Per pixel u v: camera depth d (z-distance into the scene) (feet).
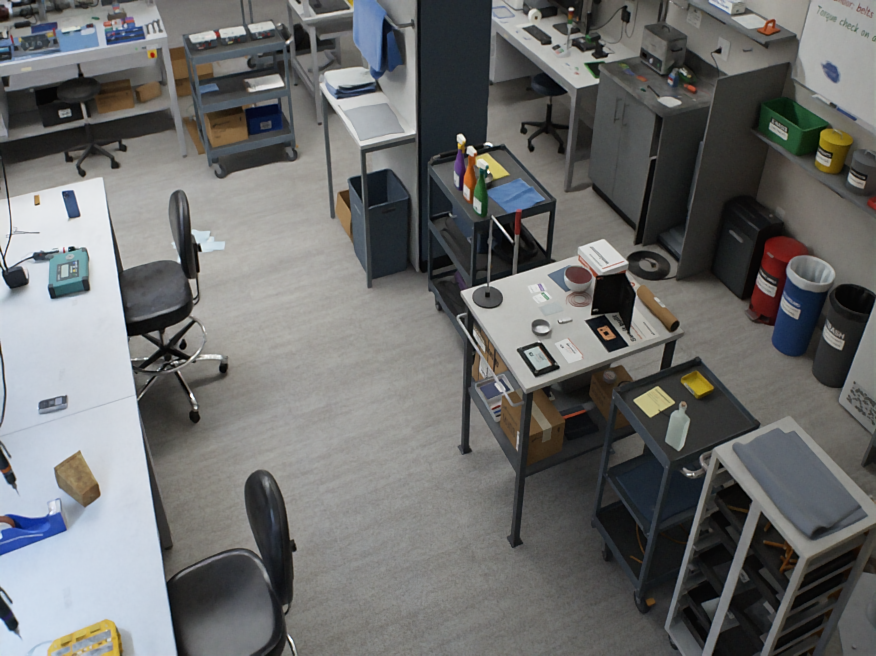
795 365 15.626
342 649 11.303
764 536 9.253
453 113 16.042
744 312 16.825
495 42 22.270
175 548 12.530
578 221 19.369
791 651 9.773
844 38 14.371
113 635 8.157
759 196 17.256
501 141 22.347
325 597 11.907
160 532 12.227
